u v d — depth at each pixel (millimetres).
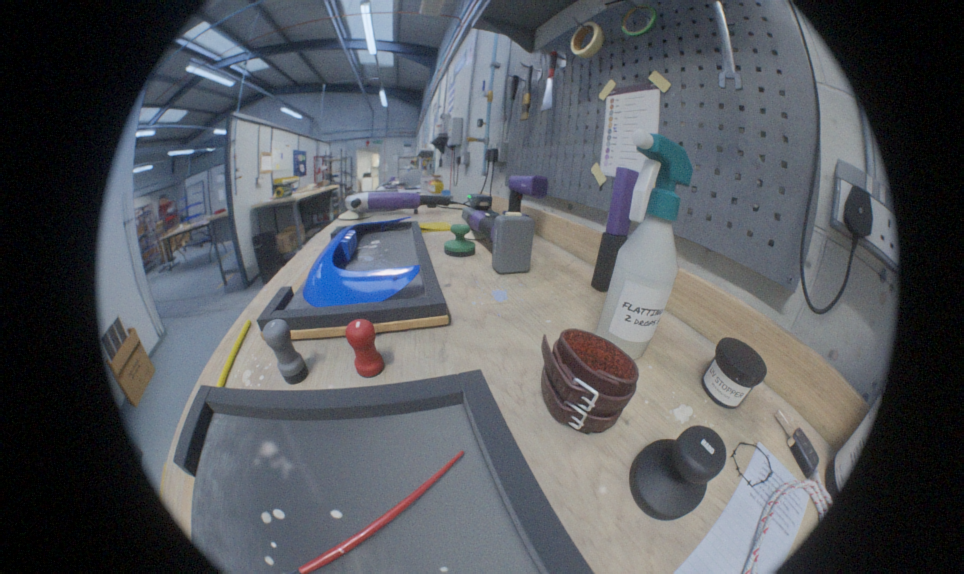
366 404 137
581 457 144
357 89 5948
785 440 87
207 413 73
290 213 2976
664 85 278
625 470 129
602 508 103
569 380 155
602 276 400
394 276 287
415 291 320
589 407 147
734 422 141
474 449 133
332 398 134
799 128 88
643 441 150
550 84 523
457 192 1881
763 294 208
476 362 237
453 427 147
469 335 277
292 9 1231
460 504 97
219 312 1303
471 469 119
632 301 222
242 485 51
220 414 85
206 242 3214
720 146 238
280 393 121
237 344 172
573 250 599
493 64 902
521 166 869
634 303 221
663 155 165
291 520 53
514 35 606
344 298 259
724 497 76
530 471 109
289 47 2269
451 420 152
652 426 163
